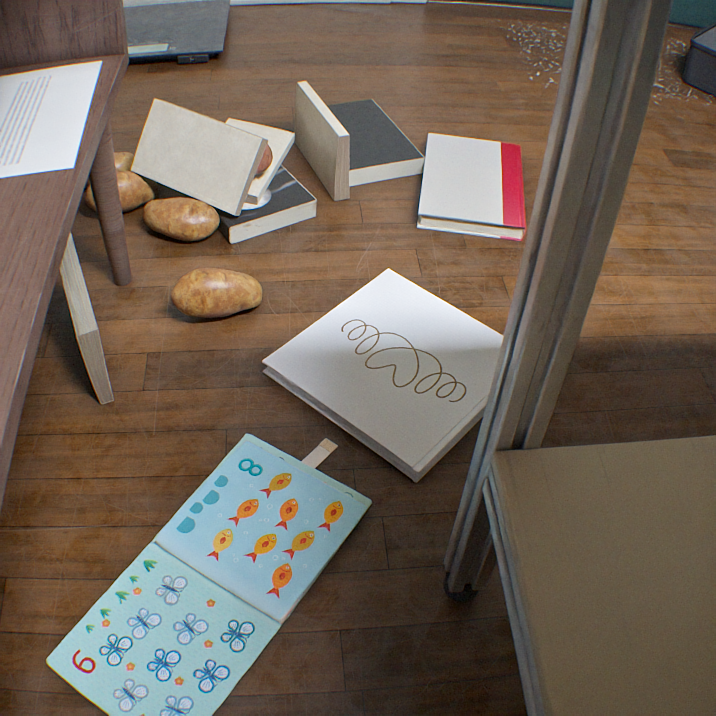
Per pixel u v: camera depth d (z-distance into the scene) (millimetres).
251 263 970
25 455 751
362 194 1083
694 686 381
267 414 803
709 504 468
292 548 682
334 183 1048
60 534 691
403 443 760
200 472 749
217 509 706
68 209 548
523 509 465
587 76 306
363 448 778
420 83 1341
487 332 872
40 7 685
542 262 385
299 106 1112
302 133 1128
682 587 426
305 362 829
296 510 710
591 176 352
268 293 932
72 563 671
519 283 426
